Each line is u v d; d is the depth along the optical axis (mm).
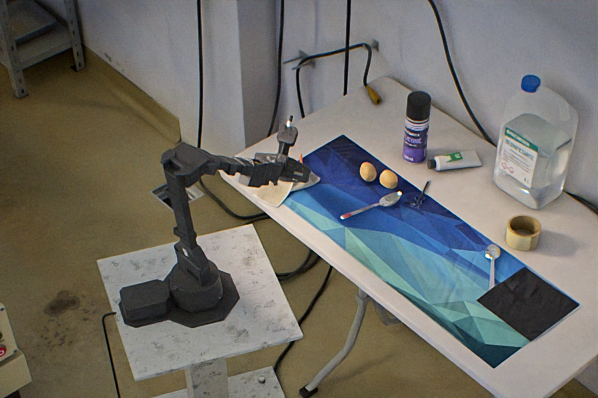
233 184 3056
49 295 3828
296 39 3675
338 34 3487
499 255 2849
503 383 2599
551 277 2818
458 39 3081
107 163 4268
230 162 2630
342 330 3733
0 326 2203
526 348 2667
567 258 2861
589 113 2851
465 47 3076
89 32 4490
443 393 3564
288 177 2911
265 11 3654
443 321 2720
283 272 3903
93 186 4184
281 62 3815
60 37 4532
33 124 4415
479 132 3217
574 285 2800
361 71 3495
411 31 3214
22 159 4280
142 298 2790
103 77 4586
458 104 3223
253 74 3794
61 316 3766
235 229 3028
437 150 3130
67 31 4559
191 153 2537
